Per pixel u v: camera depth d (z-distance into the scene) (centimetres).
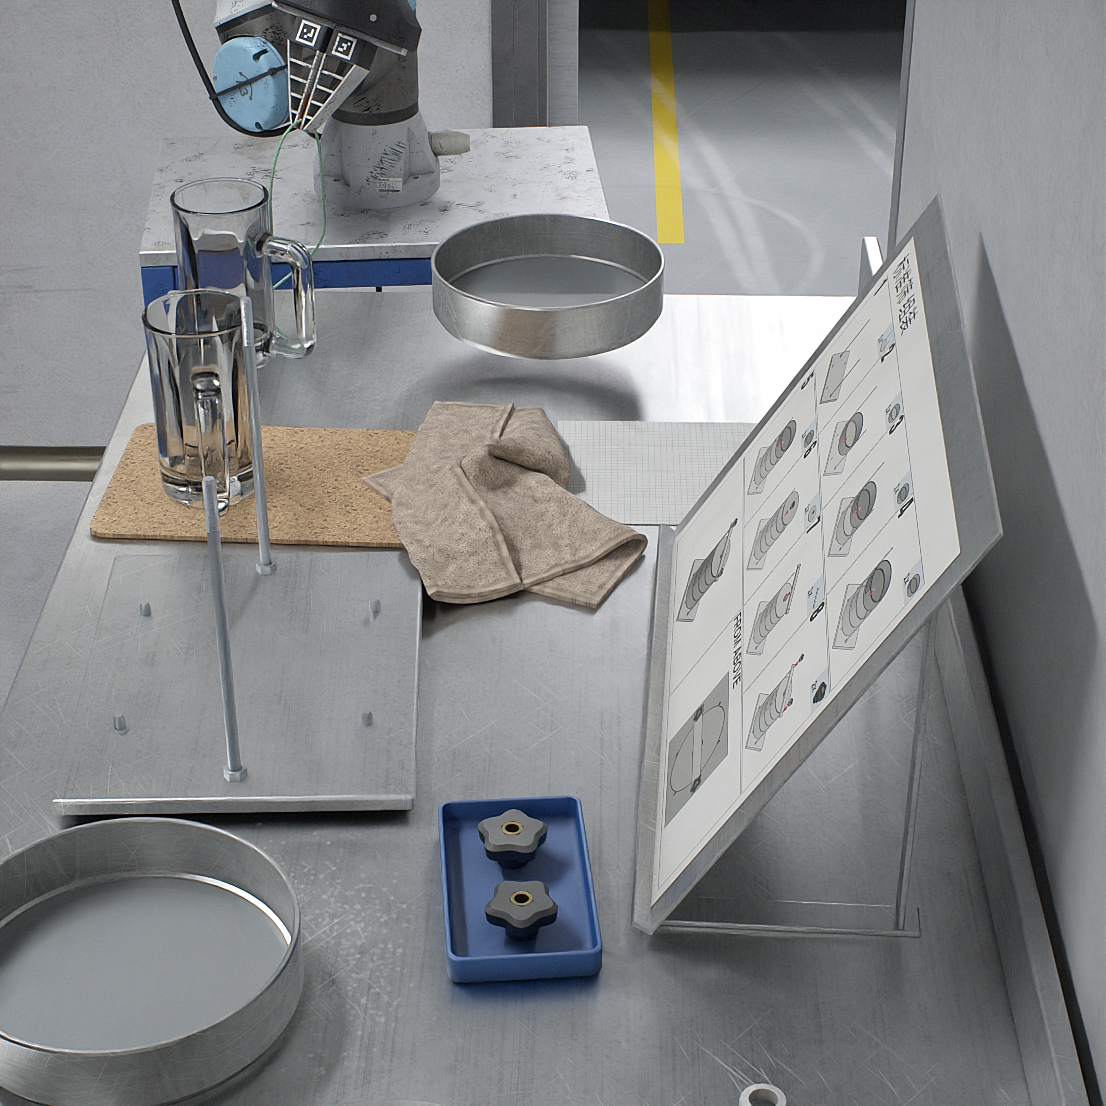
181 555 167.8
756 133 472.5
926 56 185.2
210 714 150.5
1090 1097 119.3
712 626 151.6
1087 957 120.6
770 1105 122.5
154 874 137.6
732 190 445.9
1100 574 118.9
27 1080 120.9
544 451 177.3
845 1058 125.5
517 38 312.4
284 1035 127.1
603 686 156.5
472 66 315.2
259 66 207.5
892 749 150.2
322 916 135.8
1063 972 126.8
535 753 149.8
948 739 151.1
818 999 129.6
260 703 151.6
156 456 183.5
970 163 162.5
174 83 317.5
